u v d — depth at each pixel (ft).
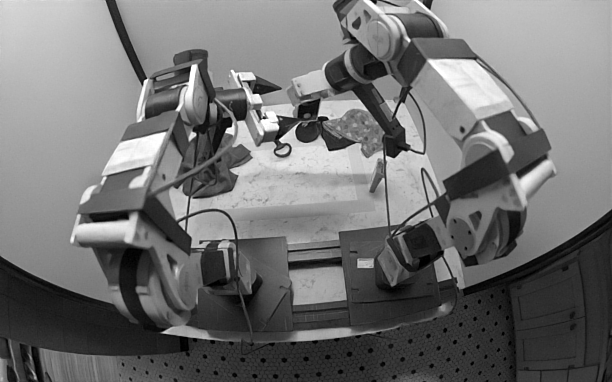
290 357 3.431
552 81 0.688
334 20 1.831
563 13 0.419
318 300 1.682
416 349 3.406
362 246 1.698
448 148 1.898
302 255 1.720
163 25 1.563
